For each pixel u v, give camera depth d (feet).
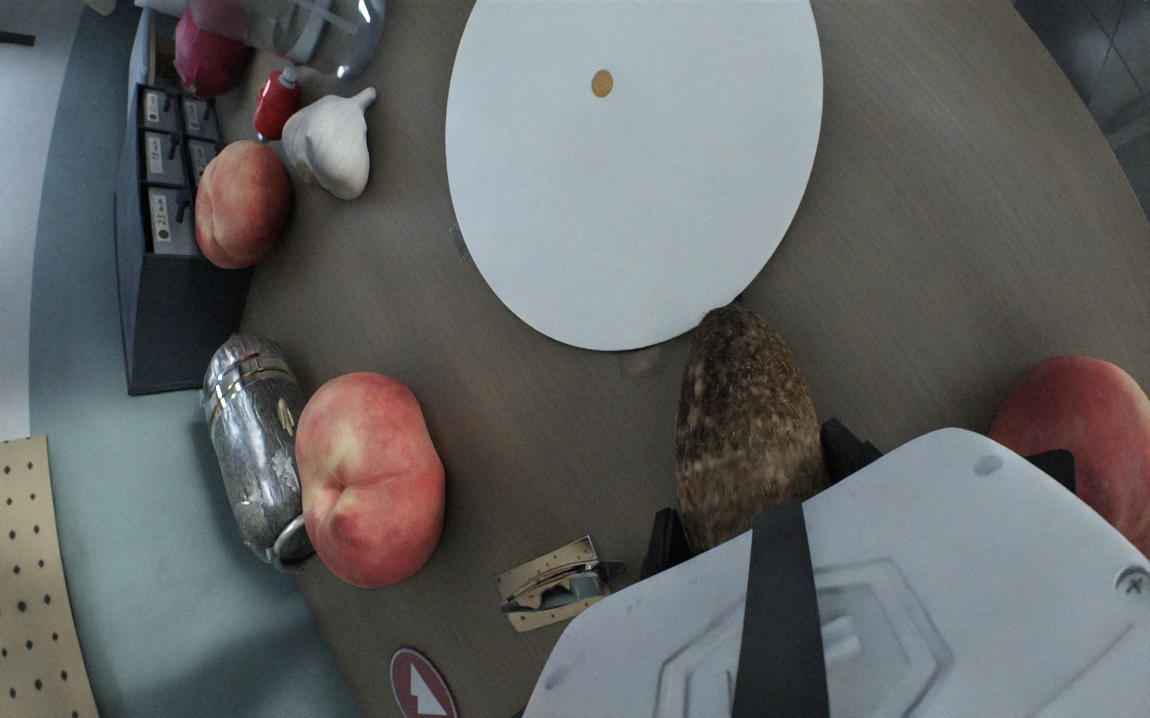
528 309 0.717
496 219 0.737
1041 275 0.365
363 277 0.929
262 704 0.888
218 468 1.188
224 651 0.892
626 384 0.660
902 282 0.471
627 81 0.609
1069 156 0.322
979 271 0.416
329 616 1.103
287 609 1.115
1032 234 0.369
